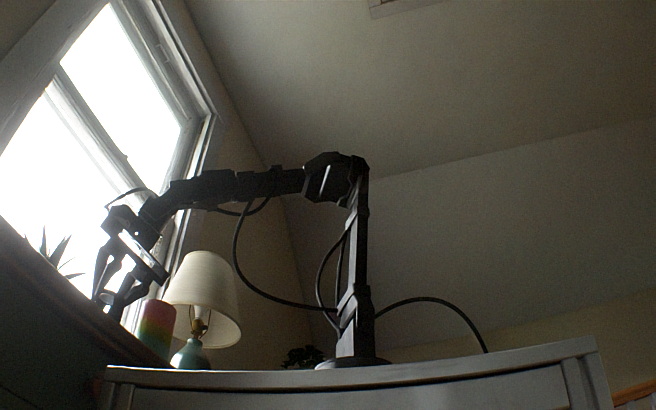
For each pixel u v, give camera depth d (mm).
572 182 2352
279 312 2348
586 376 295
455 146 2414
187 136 1828
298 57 2026
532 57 1972
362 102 2212
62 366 432
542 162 2379
